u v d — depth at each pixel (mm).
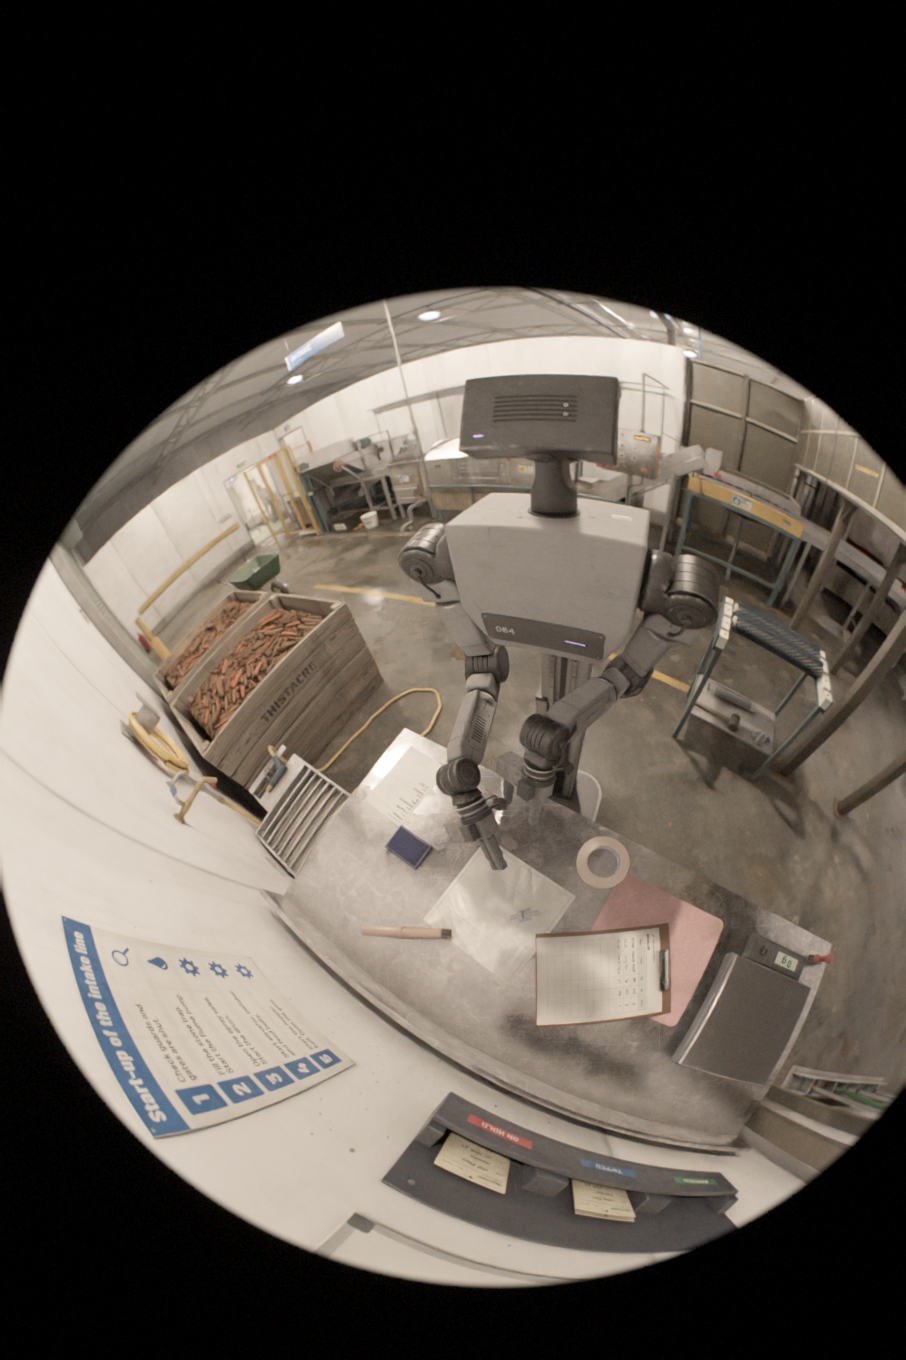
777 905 1425
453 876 825
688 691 2037
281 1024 376
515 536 390
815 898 1383
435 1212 140
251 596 2227
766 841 1595
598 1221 147
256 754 1654
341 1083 333
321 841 898
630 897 755
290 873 1325
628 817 1767
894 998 825
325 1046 400
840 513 914
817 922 1317
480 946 744
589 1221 148
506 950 735
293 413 5884
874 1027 801
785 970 565
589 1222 146
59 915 120
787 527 1673
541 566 424
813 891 1405
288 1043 342
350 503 4477
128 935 240
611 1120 454
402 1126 302
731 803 1725
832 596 2763
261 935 623
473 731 718
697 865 1605
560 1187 218
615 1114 491
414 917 787
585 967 692
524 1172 262
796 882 1455
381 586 3073
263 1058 271
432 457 2839
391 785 952
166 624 4520
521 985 696
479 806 686
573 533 358
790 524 1622
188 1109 102
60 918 119
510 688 2225
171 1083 114
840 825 1534
